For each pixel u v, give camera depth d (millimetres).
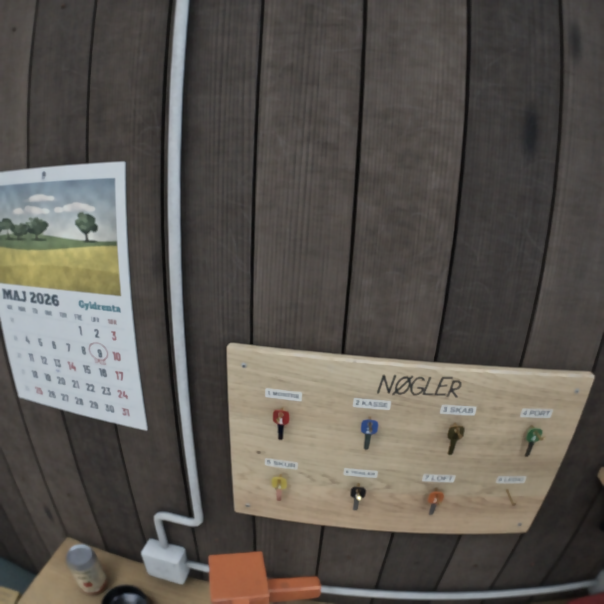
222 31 403
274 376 508
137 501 657
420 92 396
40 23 422
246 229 472
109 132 459
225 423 563
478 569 598
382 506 552
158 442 598
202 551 675
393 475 531
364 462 530
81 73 440
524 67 366
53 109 460
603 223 401
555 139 385
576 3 324
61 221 503
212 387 547
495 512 530
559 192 402
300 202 455
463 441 498
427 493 533
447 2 357
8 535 841
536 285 439
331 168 438
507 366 475
